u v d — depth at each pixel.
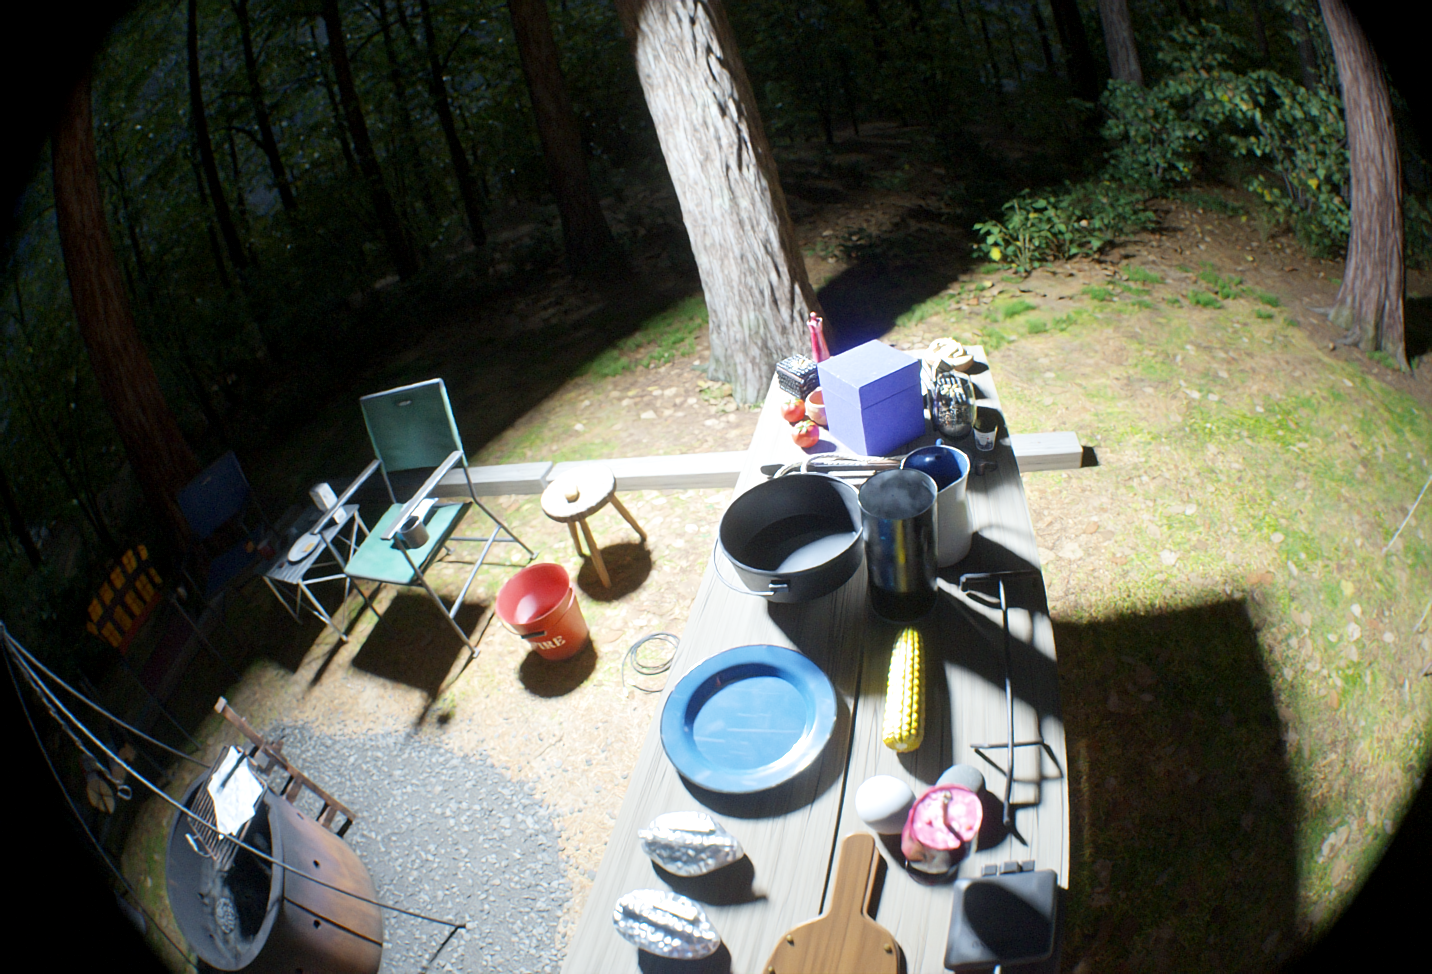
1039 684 0.624
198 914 0.582
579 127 26.033
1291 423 1.730
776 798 0.601
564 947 0.995
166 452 2.602
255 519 3.642
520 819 1.354
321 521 1.843
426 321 7.188
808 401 1.231
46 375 7.811
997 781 0.537
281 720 1.766
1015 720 0.595
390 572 1.863
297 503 3.619
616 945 0.459
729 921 0.473
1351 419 1.541
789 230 2.737
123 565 1.625
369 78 11.947
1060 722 0.568
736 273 2.739
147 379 2.407
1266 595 1.208
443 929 1.022
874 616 0.800
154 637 2.505
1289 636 1.046
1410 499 0.995
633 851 0.570
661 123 2.427
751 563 0.898
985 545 0.849
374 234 7.423
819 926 0.396
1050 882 0.384
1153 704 1.148
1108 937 0.680
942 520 0.792
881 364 1.060
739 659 0.773
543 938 1.015
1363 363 1.779
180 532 2.714
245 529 2.159
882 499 0.770
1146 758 1.033
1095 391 2.386
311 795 1.427
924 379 1.234
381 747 1.627
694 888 0.517
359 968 0.789
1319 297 2.534
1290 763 0.743
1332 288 2.594
